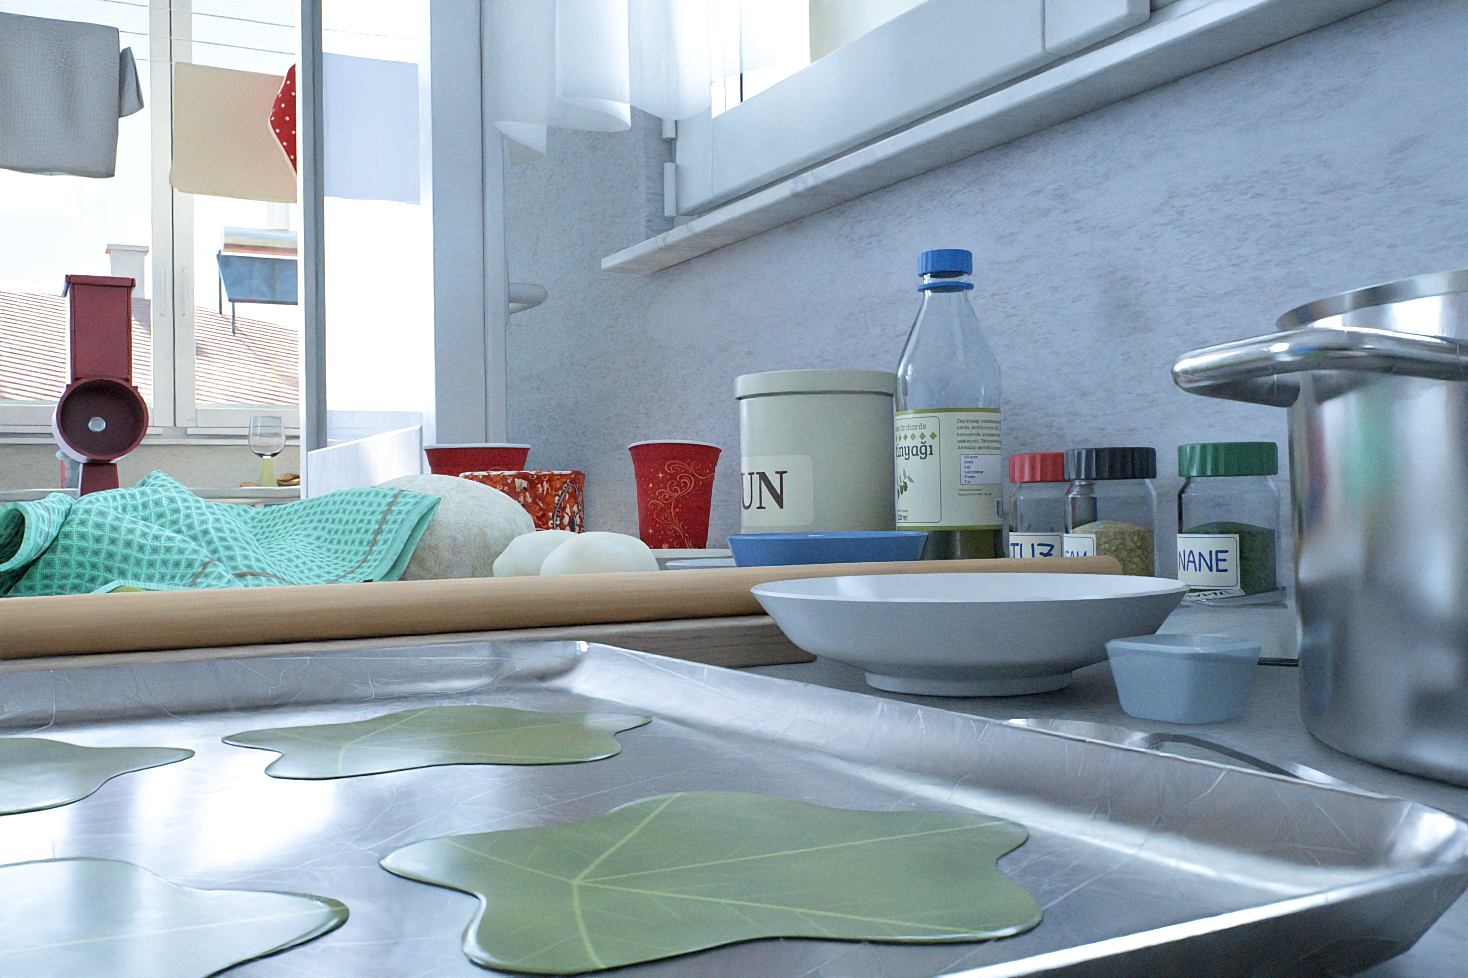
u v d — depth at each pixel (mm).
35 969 184
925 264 843
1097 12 861
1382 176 676
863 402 904
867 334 1072
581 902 211
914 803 278
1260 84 741
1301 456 352
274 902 214
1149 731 383
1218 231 766
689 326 1343
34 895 220
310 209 2098
